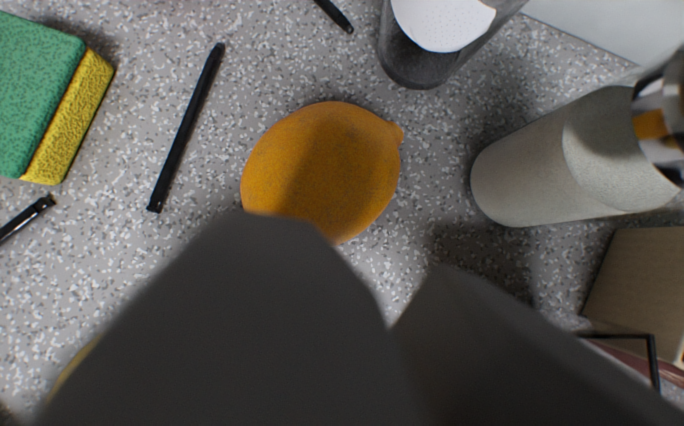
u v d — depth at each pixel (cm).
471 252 21.0
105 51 22.1
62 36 18.4
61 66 18.1
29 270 20.0
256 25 22.8
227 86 22.1
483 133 22.2
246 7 22.9
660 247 18.0
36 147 18.1
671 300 16.1
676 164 9.5
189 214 20.8
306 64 22.5
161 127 21.5
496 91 22.7
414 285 20.6
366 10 23.2
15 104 17.7
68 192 20.7
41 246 20.2
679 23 19.6
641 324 16.9
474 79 22.8
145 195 20.8
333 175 14.3
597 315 19.5
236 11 22.9
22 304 19.7
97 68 20.2
